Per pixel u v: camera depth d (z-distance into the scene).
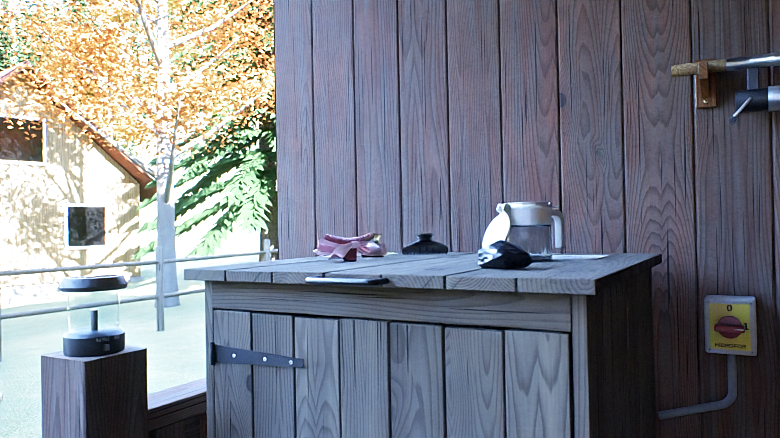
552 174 1.490
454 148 1.613
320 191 1.819
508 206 1.166
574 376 0.833
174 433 1.172
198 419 1.250
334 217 1.795
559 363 0.840
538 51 1.505
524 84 1.522
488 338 0.891
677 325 1.358
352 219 1.765
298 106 1.857
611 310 0.963
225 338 1.134
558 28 1.484
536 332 0.856
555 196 1.486
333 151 1.796
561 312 0.840
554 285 0.814
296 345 1.058
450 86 1.618
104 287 1.043
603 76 1.432
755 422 1.287
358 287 0.996
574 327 0.833
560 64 1.480
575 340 0.832
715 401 1.309
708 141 1.328
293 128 1.867
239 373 1.118
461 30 1.603
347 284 0.924
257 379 1.099
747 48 1.292
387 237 1.710
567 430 0.835
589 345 0.832
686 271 1.349
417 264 1.149
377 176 1.725
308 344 1.045
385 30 1.712
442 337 0.926
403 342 0.957
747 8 1.292
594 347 0.857
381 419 0.975
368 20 1.738
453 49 1.614
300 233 1.855
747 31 1.292
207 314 1.159
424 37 1.654
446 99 1.624
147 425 1.099
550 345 0.846
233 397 1.125
